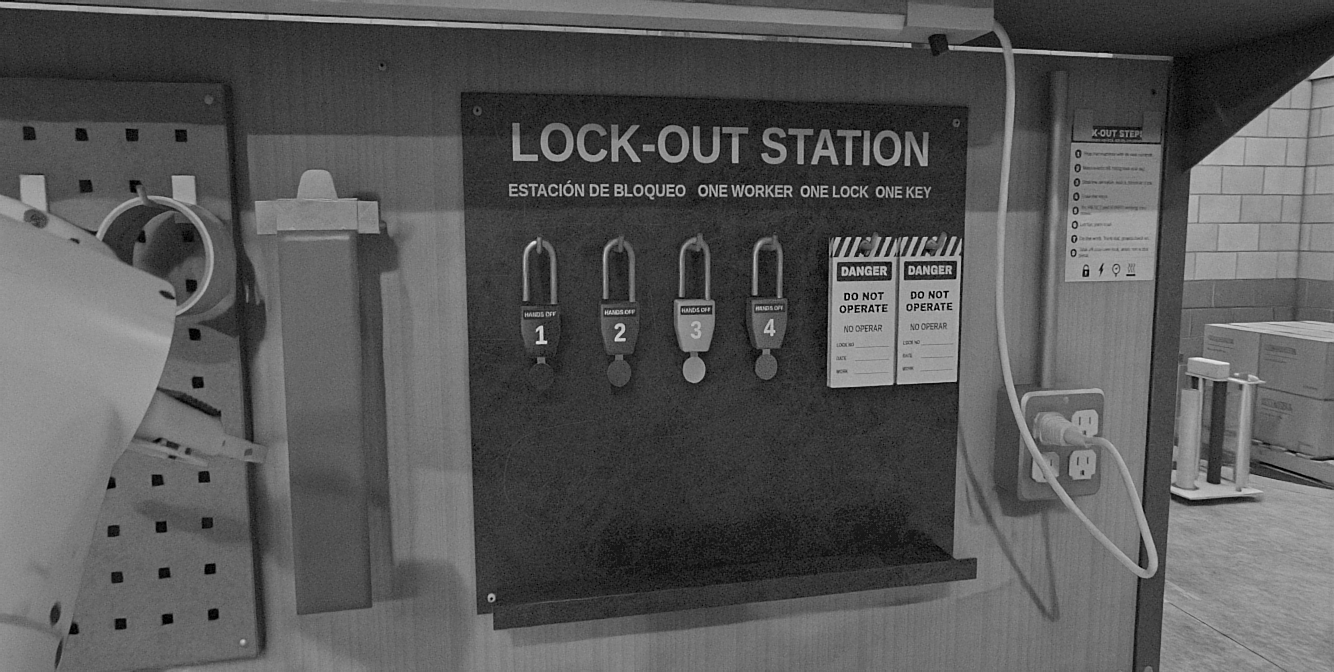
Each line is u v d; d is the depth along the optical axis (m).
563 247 0.717
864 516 0.808
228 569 0.675
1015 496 0.848
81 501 0.250
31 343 0.249
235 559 0.676
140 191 0.563
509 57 0.694
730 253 0.750
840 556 0.803
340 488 0.650
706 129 0.733
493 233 0.703
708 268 0.719
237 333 0.657
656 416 0.752
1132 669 0.905
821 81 0.755
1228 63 0.784
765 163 0.748
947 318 0.777
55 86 0.612
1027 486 0.794
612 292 0.731
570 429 0.736
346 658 0.720
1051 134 0.791
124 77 0.634
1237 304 6.061
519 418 0.725
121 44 0.632
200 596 0.673
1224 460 4.974
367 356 0.696
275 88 0.658
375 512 0.711
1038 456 0.696
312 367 0.637
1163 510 0.885
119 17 0.629
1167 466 0.879
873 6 0.564
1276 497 4.361
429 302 0.702
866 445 0.800
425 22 4.656
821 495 0.796
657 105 0.721
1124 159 0.831
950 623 0.848
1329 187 5.882
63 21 0.622
